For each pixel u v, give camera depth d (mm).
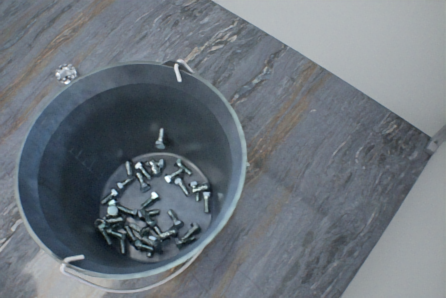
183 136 704
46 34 916
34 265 686
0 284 671
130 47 892
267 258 689
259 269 681
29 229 475
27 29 926
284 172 757
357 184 745
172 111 655
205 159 706
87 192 685
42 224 503
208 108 585
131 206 726
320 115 809
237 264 685
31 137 538
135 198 733
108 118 652
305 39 830
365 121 802
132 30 913
